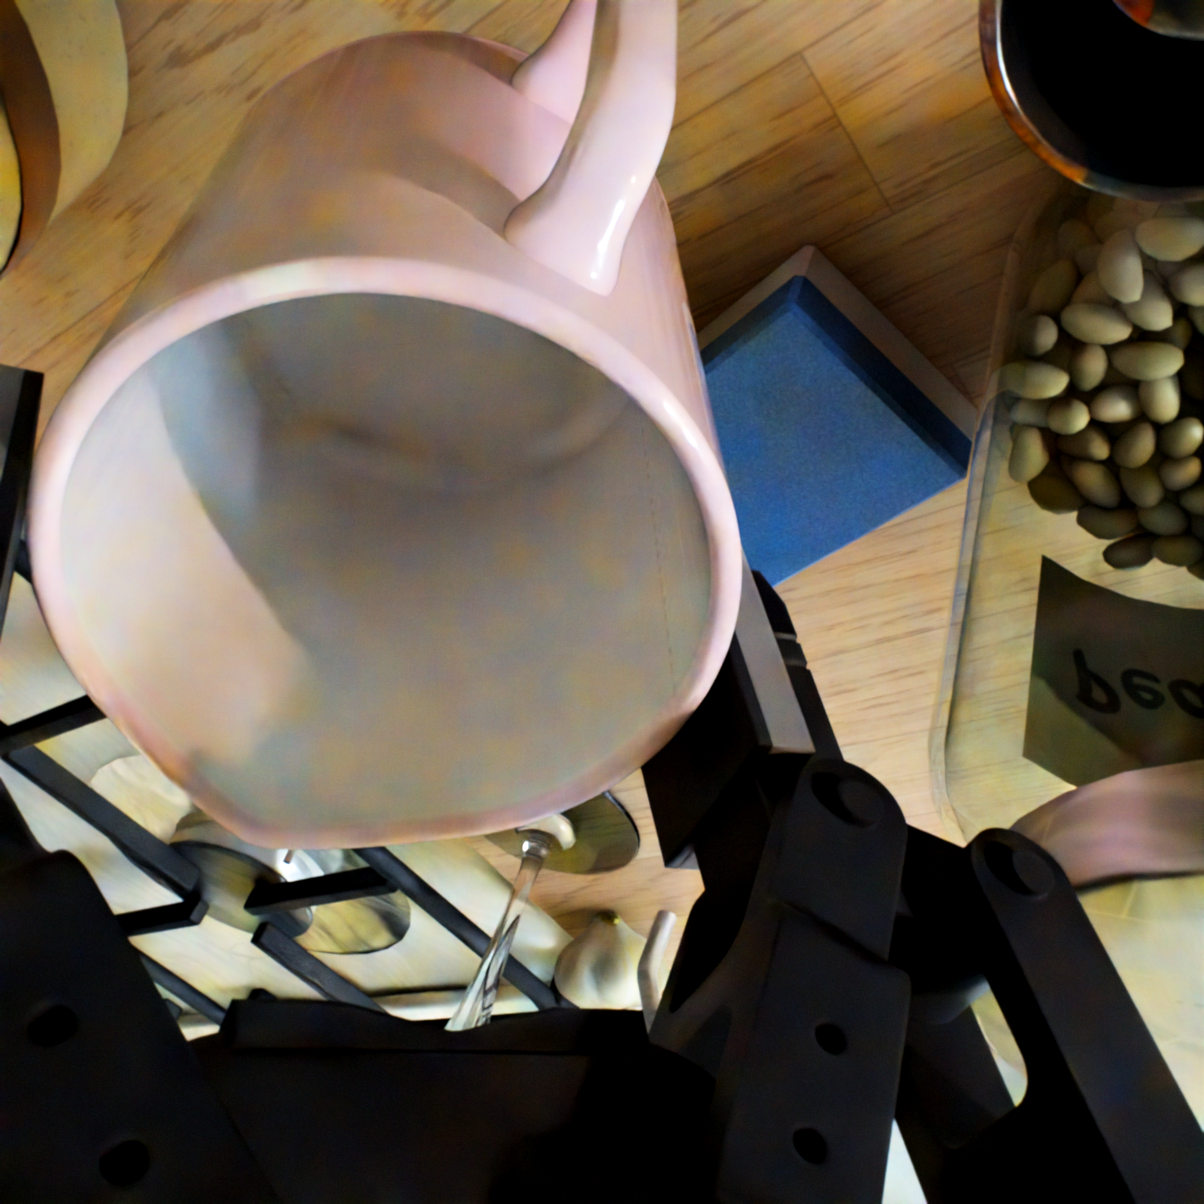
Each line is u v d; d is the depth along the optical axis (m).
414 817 0.138
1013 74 0.143
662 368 0.109
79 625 0.119
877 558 0.348
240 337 0.177
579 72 0.144
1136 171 0.147
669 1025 0.116
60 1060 0.071
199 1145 0.071
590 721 0.140
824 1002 0.096
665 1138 0.090
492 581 0.172
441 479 0.192
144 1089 0.072
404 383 0.184
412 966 0.719
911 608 0.358
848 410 0.282
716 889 0.129
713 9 0.253
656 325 0.117
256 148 0.132
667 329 0.120
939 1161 0.122
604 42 0.111
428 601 0.169
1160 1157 0.106
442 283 0.099
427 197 0.111
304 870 0.659
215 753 0.135
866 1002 0.098
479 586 0.171
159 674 0.132
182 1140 0.071
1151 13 0.109
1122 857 0.141
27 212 0.279
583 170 0.105
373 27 0.276
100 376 0.103
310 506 0.175
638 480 0.165
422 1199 0.080
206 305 0.099
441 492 0.191
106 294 0.358
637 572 0.152
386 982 0.747
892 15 0.244
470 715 0.150
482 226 0.108
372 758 0.145
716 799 0.129
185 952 0.804
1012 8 0.147
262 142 0.133
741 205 0.282
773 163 0.273
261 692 0.144
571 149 0.106
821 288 0.277
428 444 0.190
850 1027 0.096
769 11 0.250
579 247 0.107
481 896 0.631
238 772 0.137
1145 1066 0.113
